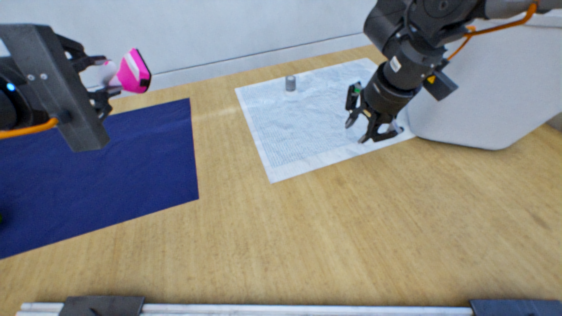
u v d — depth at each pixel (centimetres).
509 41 35.3
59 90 20.7
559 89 38.7
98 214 47.8
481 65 39.1
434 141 56.9
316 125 62.7
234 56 117.9
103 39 94.0
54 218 47.7
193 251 42.0
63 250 43.3
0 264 42.1
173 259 41.2
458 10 19.9
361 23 127.4
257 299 36.6
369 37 31.2
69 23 86.6
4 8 78.1
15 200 51.1
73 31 88.8
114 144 61.4
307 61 86.3
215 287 38.0
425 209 45.3
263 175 52.5
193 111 69.4
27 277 40.4
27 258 42.6
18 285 39.6
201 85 78.8
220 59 116.7
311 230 43.6
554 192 46.4
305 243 42.0
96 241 44.1
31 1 78.9
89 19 87.7
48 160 58.7
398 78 29.3
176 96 75.1
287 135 60.7
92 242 44.0
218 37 108.2
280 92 73.8
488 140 51.0
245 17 105.4
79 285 39.2
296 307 34.0
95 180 53.7
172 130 64.0
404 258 39.6
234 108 69.5
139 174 54.3
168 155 57.9
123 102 74.3
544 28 32.9
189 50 108.3
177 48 105.9
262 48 119.5
